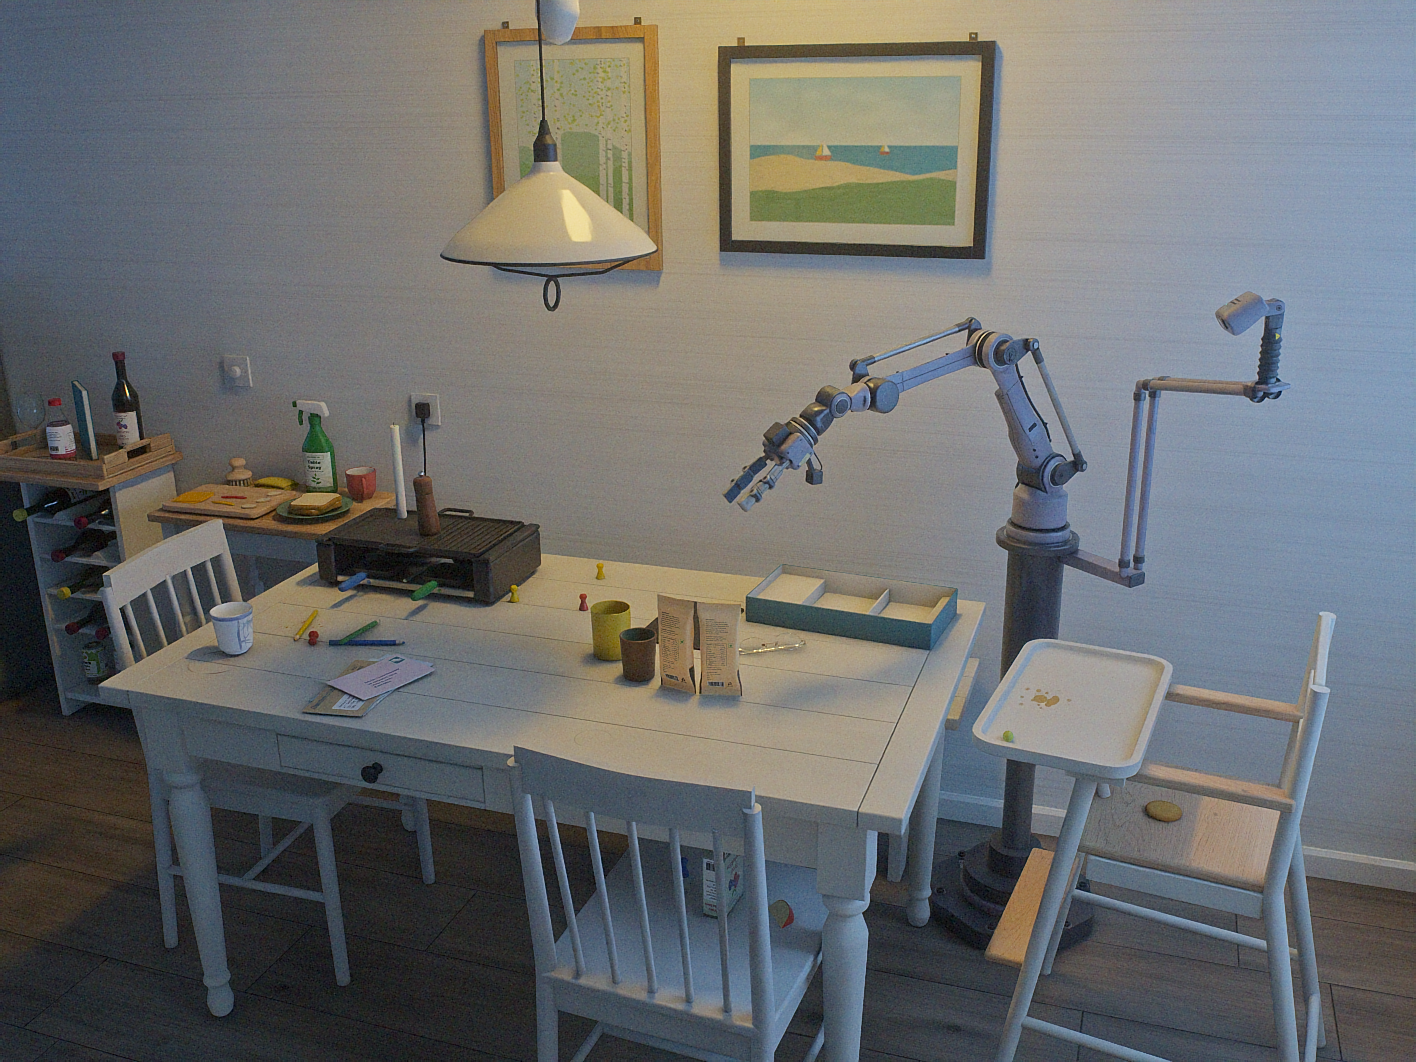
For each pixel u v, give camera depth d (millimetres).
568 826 3354
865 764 2096
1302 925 2445
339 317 3525
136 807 3460
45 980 2779
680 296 3189
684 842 2142
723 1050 2005
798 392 3165
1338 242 2683
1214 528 2939
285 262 3528
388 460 3612
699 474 3316
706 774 2071
